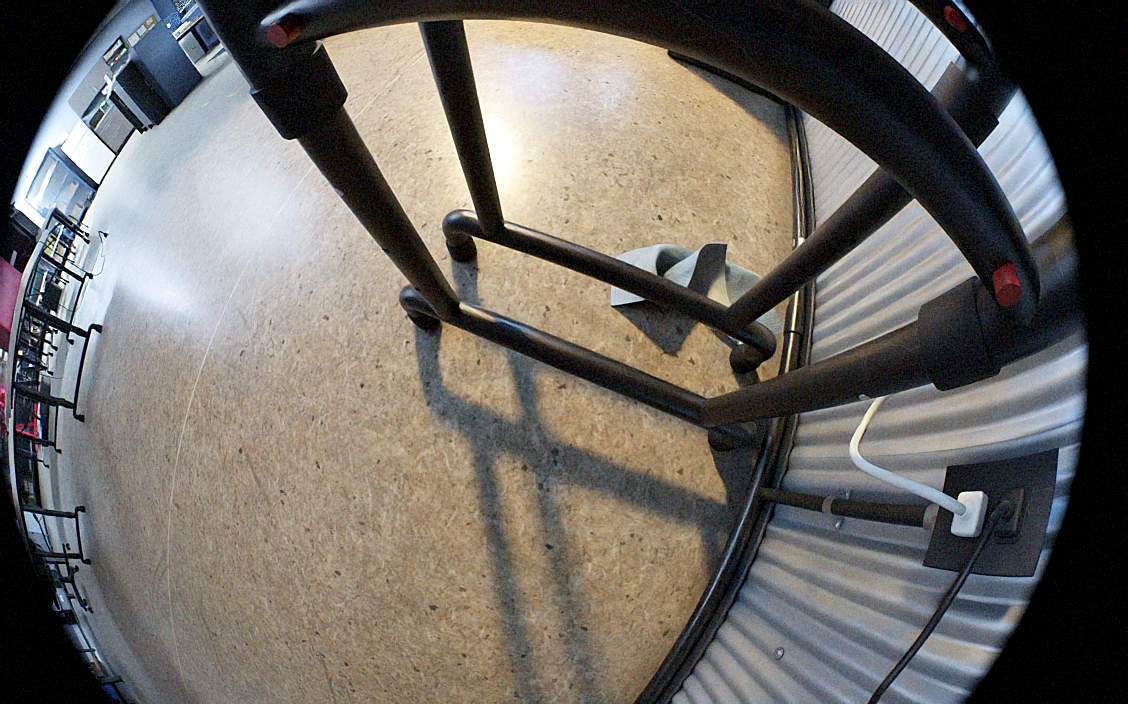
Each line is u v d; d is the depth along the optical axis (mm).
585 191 560
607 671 365
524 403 474
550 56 691
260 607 384
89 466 435
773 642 214
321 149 135
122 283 630
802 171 502
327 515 438
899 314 226
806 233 465
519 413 471
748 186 562
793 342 416
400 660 373
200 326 536
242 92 863
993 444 70
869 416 175
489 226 402
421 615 398
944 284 155
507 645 384
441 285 329
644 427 459
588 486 443
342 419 476
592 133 599
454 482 450
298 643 369
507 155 589
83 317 647
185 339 531
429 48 171
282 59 77
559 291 513
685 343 487
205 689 264
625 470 446
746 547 357
